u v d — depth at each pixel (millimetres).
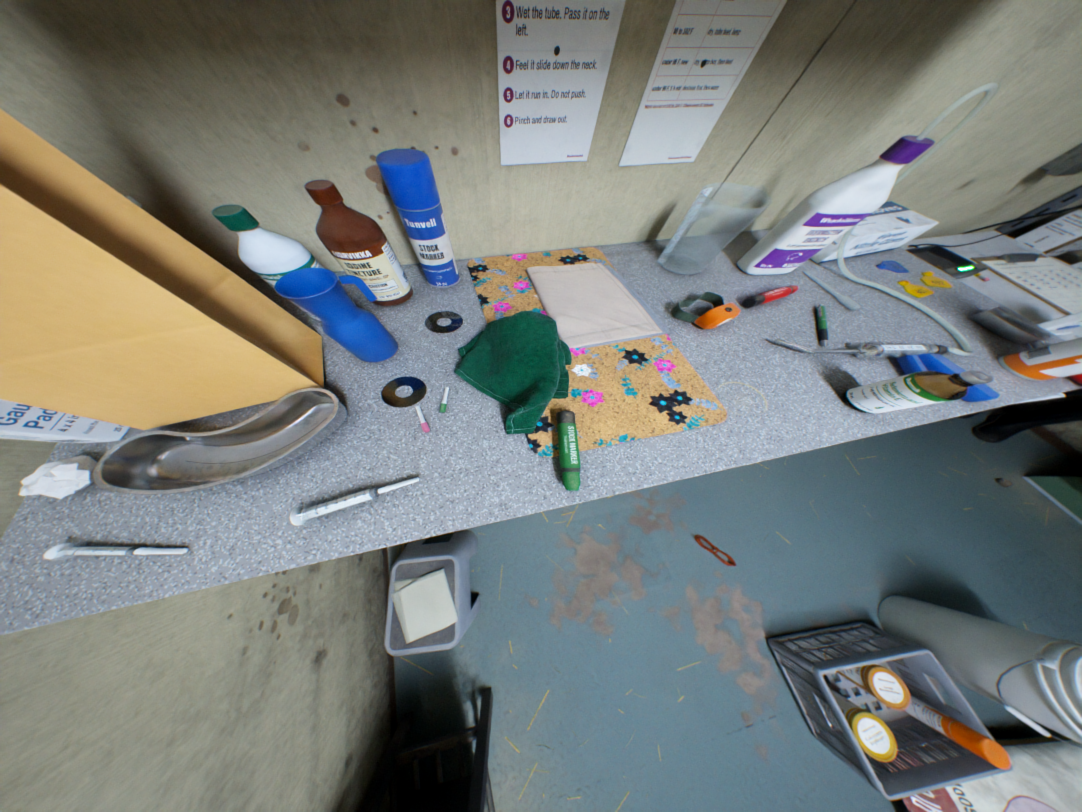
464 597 787
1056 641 671
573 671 838
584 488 298
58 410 251
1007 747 737
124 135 276
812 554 1021
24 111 250
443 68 276
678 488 1134
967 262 603
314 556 259
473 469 306
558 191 424
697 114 359
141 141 283
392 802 618
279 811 434
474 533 1027
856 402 351
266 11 226
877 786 638
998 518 1106
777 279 503
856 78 357
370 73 269
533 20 257
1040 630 921
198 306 254
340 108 289
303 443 276
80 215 183
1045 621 934
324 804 507
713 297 448
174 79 249
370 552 879
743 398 365
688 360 397
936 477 1189
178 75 248
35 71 231
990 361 412
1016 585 987
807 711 787
